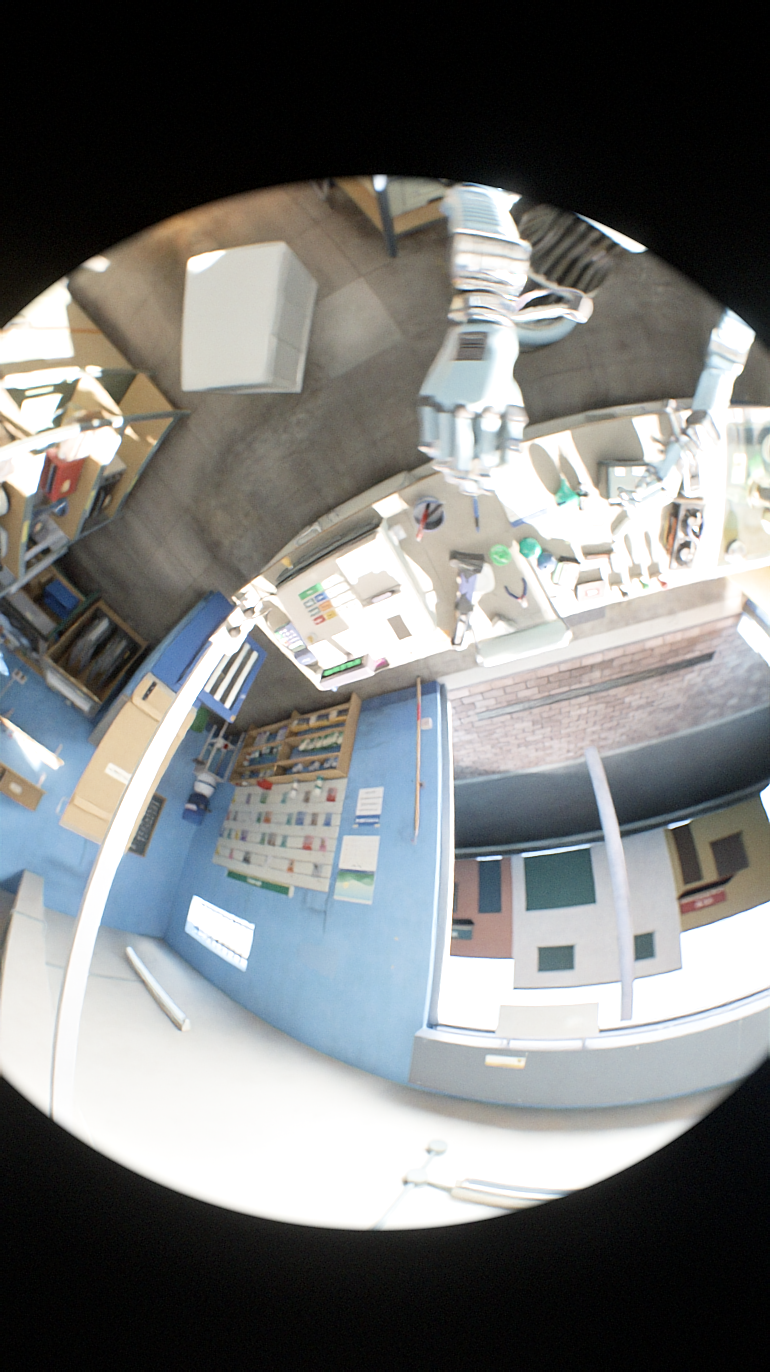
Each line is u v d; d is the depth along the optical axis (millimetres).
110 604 2006
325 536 707
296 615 764
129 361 539
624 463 368
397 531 675
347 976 1238
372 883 1587
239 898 1972
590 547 599
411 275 375
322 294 462
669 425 273
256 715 3211
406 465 1165
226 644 732
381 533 602
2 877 911
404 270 355
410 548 712
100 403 481
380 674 2437
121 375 544
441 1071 625
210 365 524
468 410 164
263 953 1544
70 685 1639
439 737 2069
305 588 707
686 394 413
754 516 473
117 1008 644
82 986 199
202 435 1011
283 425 1015
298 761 2497
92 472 730
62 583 1540
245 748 3086
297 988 1279
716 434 169
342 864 1772
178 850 2639
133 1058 378
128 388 668
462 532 654
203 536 1535
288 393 878
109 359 423
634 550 561
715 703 1995
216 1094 388
